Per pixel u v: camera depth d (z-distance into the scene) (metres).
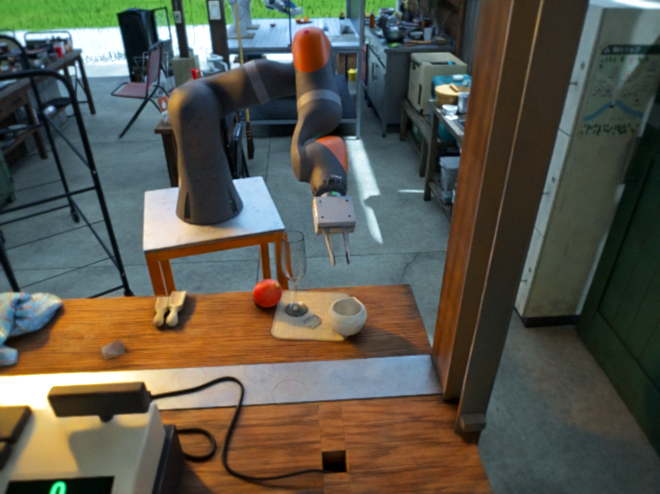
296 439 0.919
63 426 0.726
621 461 1.848
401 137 4.750
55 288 2.804
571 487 1.764
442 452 0.893
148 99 4.735
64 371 1.063
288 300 1.265
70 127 5.223
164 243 1.568
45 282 2.854
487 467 1.838
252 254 3.092
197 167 1.585
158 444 0.765
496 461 1.859
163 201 1.818
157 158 4.451
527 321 2.472
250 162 4.350
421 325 1.184
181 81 6.259
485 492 0.826
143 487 0.686
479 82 0.737
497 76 0.670
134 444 0.700
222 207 1.671
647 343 1.930
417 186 3.911
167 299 1.262
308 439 0.919
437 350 1.041
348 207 1.301
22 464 0.672
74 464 0.673
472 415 0.893
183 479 0.851
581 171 2.021
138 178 4.084
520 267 0.724
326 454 0.903
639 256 1.967
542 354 2.335
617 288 2.120
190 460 0.882
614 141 1.957
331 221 1.270
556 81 0.577
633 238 2.003
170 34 6.692
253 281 2.851
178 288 2.798
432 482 0.843
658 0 1.895
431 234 3.283
